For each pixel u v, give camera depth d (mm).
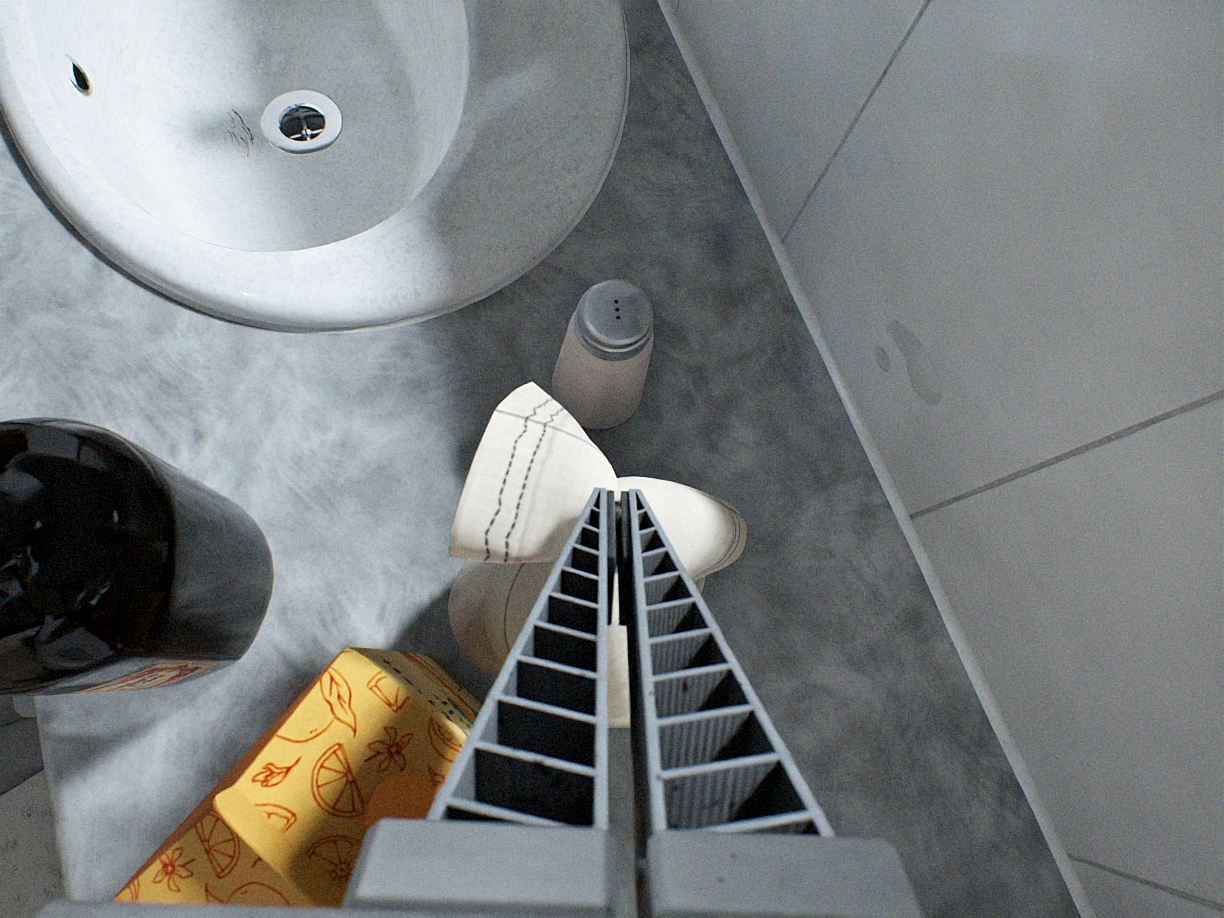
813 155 443
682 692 119
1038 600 374
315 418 448
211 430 440
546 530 194
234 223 592
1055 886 414
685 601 138
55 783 381
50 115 473
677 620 138
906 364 419
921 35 336
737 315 497
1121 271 278
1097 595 337
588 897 77
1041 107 289
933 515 438
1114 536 318
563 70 520
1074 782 390
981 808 422
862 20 369
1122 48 253
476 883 78
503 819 90
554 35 528
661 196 517
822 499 465
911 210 376
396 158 630
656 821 91
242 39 651
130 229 454
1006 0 289
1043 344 323
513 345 474
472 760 101
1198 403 266
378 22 659
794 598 446
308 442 443
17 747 1055
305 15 663
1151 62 245
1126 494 305
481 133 499
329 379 456
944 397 396
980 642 431
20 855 1008
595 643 125
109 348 448
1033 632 385
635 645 136
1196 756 312
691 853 82
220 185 605
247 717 398
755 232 517
